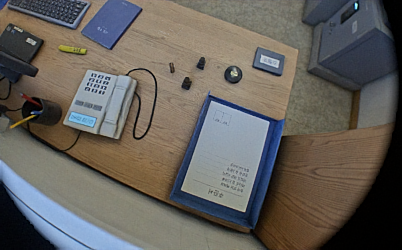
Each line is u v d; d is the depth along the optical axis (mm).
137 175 551
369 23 909
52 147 590
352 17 1098
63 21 684
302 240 336
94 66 652
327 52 1292
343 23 1190
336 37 1232
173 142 585
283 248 377
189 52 681
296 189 446
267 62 663
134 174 552
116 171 552
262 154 578
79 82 632
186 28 712
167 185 546
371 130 297
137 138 579
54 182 375
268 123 606
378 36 886
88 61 657
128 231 327
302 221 370
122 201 450
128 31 699
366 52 1040
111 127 530
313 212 352
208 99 626
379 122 1061
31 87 620
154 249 244
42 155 482
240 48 694
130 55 670
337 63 1265
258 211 480
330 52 1252
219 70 664
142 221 391
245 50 692
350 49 1092
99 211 353
